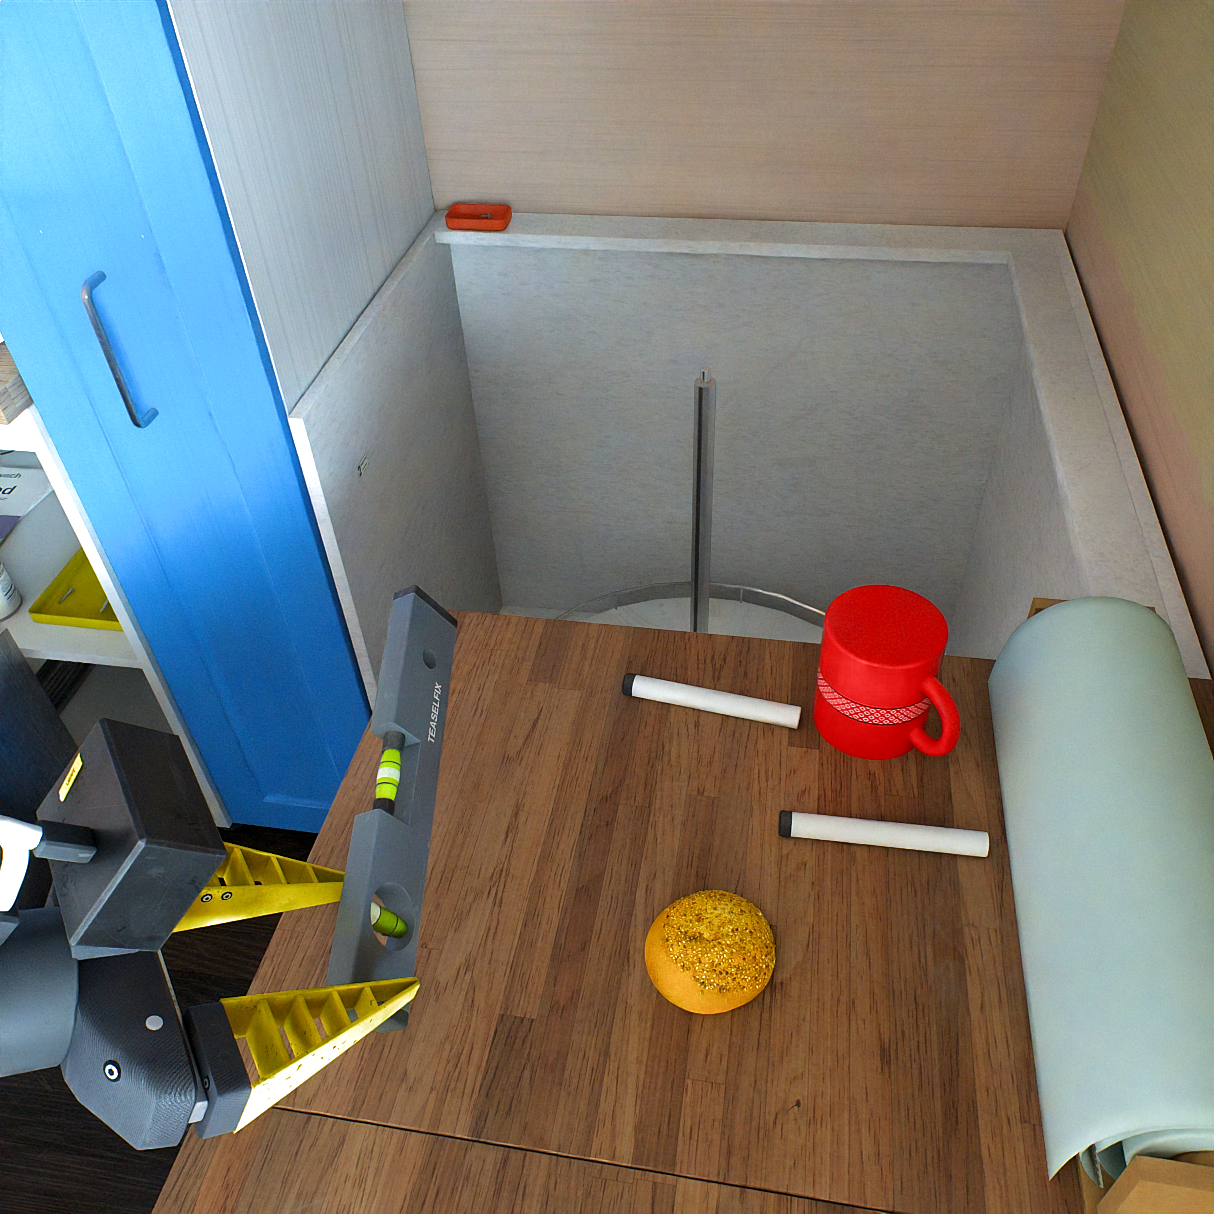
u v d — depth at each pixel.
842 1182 0.534
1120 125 1.236
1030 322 1.252
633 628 0.837
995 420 1.628
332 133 1.217
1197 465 0.913
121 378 1.106
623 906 0.654
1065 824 0.605
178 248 1.031
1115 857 0.569
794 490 1.780
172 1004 0.383
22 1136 1.463
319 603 1.342
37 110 0.970
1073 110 1.348
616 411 1.734
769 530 1.846
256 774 1.638
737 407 1.690
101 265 1.070
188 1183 0.545
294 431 1.169
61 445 1.234
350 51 1.245
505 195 1.550
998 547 1.572
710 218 1.521
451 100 1.471
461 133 1.500
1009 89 1.344
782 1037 0.589
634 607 1.859
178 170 0.976
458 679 0.802
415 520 1.542
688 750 0.743
